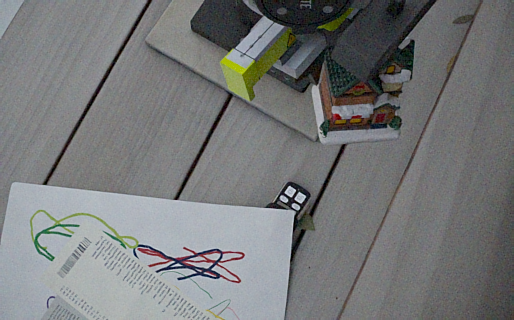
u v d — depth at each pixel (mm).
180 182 855
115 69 889
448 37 899
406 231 455
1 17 1847
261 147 865
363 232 840
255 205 848
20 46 897
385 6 528
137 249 834
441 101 476
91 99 882
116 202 848
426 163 466
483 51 484
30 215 844
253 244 828
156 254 833
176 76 886
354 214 845
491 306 443
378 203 848
